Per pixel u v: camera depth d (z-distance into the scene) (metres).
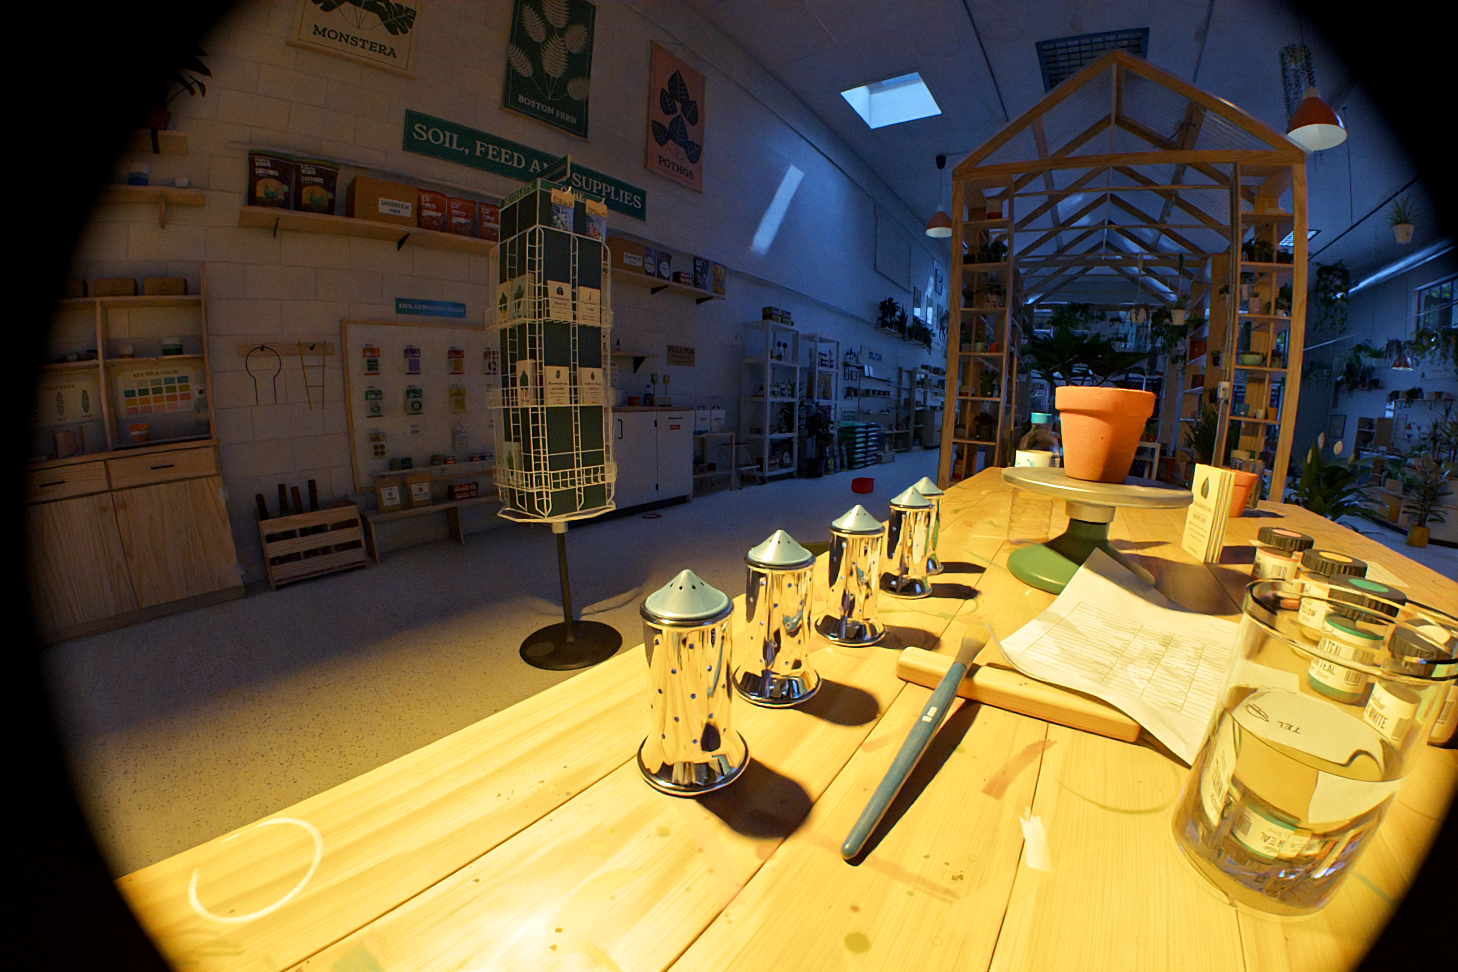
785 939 0.144
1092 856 0.167
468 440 3.213
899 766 0.213
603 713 0.271
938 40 4.385
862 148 7.157
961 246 3.455
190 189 1.523
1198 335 4.752
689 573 0.214
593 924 0.145
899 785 0.205
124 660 1.299
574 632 1.847
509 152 3.060
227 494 1.896
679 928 0.147
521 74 2.937
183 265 1.692
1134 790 0.200
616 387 3.949
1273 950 0.108
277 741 1.112
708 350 5.272
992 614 0.413
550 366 1.471
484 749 0.231
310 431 2.431
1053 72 4.817
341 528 2.634
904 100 6.172
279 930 0.114
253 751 1.050
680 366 4.965
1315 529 0.748
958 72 4.924
